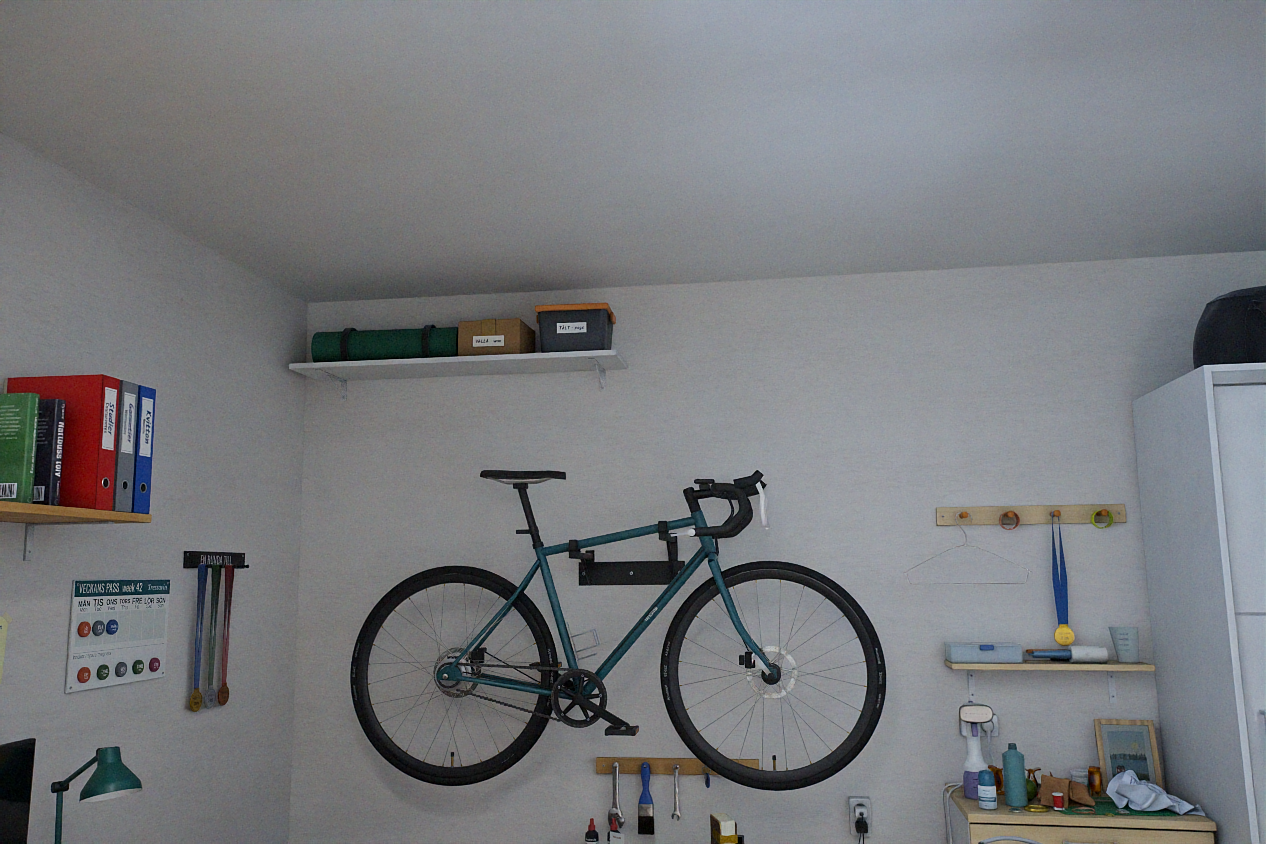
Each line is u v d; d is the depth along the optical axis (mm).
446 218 3030
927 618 3456
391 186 2781
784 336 3654
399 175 2707
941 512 3480
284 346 3741
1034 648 3397
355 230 3127
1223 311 3055
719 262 3486
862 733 3186
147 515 2515
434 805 3608
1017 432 3496
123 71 2156
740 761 3462
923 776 3392
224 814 3269
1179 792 3162
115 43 2046
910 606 3469
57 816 2399
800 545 3548
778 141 2524
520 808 3564
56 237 2605
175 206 2919
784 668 3501
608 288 3771
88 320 2708
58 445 2299
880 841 3385
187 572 3104
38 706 2494
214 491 3259
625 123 2412
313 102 2294
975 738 3154
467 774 3341
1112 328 3498
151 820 2908
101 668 2687
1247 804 2695
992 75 2213
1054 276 3548
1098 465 3445
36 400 2237
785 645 3510
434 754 3632
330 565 3780
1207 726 2925
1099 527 3367
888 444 3551
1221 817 2862
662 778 3510
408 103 2301
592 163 2641
